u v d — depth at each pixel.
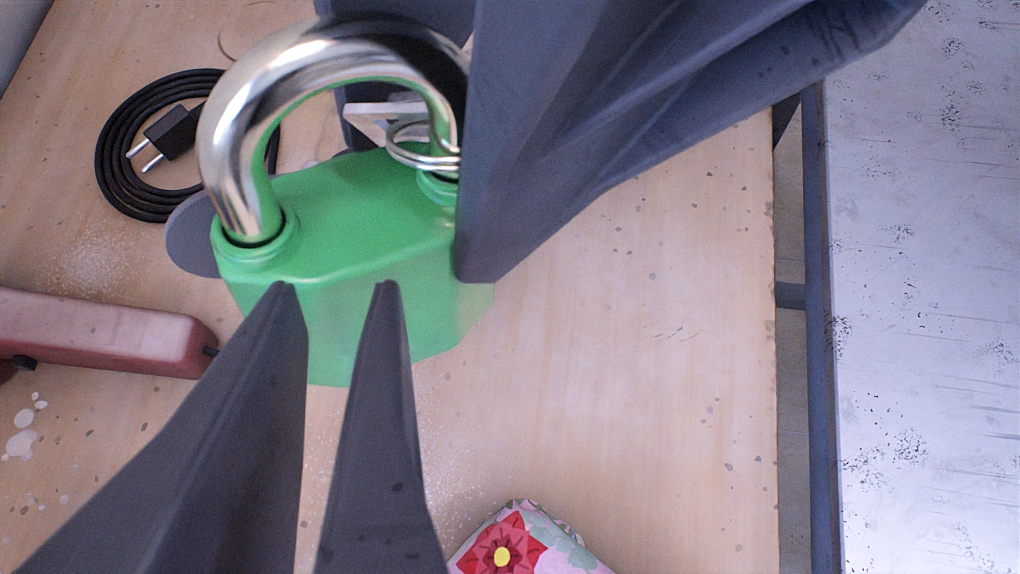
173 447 0.074
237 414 0.080
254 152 0.090
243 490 0.082
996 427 0.372
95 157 0.503
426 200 0.115
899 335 0.396
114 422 0.425
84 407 0.430
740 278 0.438
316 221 0.112
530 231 0.116
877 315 0.402
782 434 1.171
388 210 0.114
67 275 0.470
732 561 0.371
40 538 0.399
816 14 0.096
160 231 0.480
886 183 0.437
